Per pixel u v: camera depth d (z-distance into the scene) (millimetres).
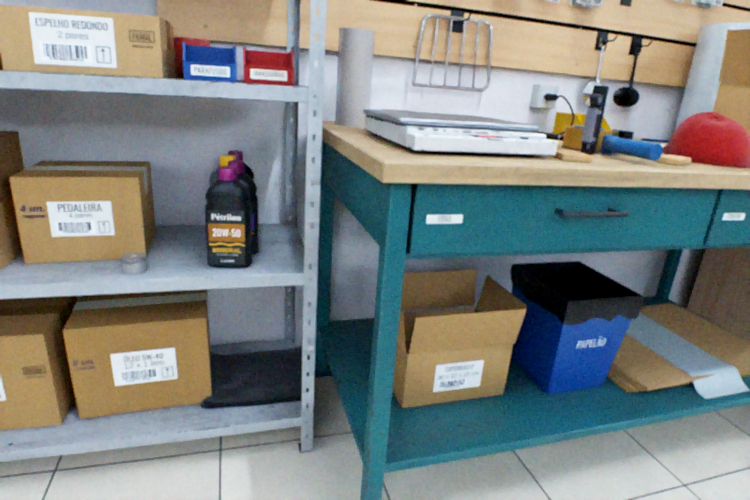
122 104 1277
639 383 1330
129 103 1281
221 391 1319
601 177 869
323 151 1389
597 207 935
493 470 1285
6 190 1035
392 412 1191
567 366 1281
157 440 1161
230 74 972
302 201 1513
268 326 1629
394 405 1218
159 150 1343
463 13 1425
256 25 1283
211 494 1143
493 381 1266
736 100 1272
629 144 992
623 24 1591
